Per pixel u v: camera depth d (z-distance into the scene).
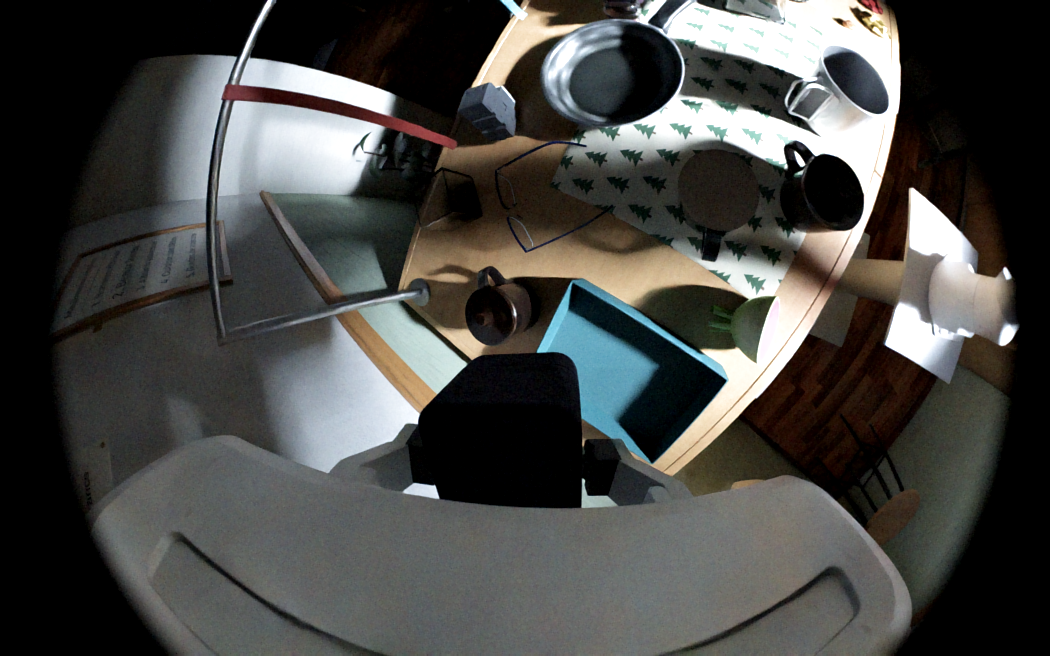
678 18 0.200
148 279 0.206
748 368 0.311
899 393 0.568
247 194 0.712
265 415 0.267
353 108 0.212
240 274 0.416
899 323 0.225
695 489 0.536
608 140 0.321
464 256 0.482
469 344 0.528
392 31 1.388
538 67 0.325
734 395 0.327
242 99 0.102
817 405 0.865
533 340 0.459
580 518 0.052
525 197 0.402
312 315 0.345
